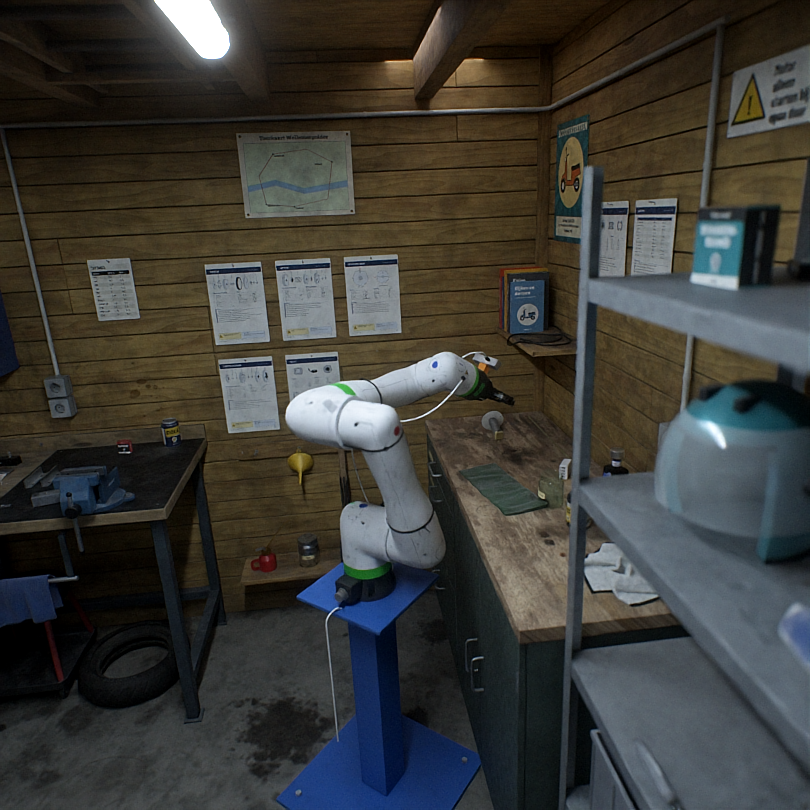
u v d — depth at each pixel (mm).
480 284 2485
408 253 2414
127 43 1597
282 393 2522
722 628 731
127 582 2690
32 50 1508
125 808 1881
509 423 2519
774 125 1162
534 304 2338
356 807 1836
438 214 2384
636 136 1690
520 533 1662
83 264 2284
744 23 1228
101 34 1881
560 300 2372
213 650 2557
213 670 2443
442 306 2493
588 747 1405
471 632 1869
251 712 2225
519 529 1683
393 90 2235
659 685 1169
